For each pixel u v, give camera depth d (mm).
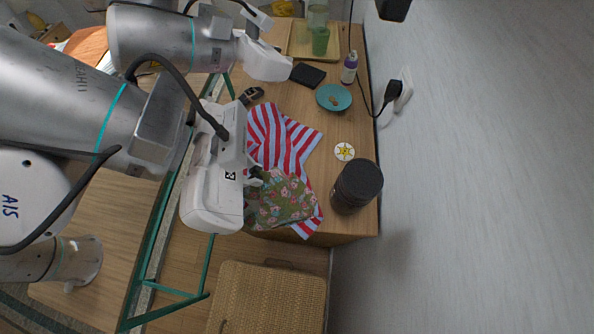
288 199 382
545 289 112
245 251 1161
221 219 227
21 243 127
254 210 464
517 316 127
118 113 161
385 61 556
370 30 745
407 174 378
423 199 310
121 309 448
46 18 1721
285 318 528
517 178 151
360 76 687
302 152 544
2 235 121
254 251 1161
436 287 238
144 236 547
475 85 212
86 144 150
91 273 471
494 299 152
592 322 80
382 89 572
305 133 564
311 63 718
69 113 134
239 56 399
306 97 640
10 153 118
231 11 1936
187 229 1214
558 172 117
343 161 537
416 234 315
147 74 864
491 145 185
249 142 520
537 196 131
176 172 1248
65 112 132
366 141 565
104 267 494
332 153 548
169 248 1157
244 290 563
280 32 819
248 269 591
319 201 489
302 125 580
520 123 152
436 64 298
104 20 543
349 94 619
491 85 187
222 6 1890
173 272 1093
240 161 212
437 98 294
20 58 109
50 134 131
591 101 97
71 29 2026
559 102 118
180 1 1764
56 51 136
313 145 551
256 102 632
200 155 252
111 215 567
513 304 133
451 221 235
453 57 254
